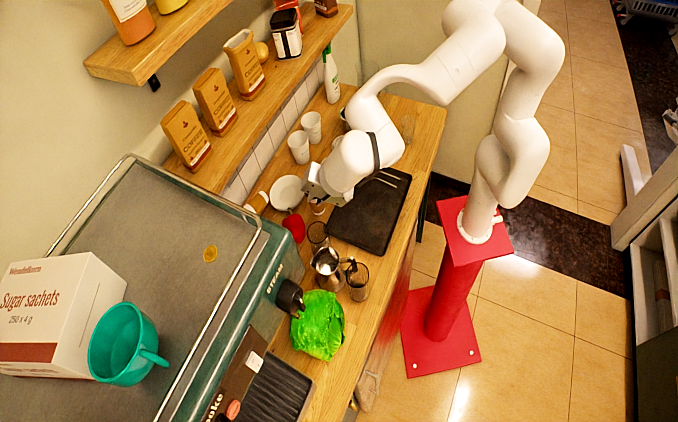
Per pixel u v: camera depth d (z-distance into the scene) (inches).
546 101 98.18
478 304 67.36
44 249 21.40
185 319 16.49
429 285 71.93
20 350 12.80
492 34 18.47
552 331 60.85
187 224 20.13
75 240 21.23
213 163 29.32
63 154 21.34
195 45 30.69
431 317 58.20
